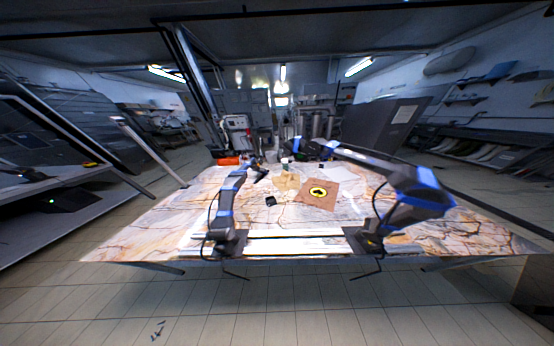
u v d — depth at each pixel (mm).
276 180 953
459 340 572
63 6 1384
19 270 946
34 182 903
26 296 798
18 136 1386
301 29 1973
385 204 670
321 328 623
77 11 1450
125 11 1483
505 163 1837
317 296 732
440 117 2818
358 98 5693
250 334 617
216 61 2856
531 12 1727
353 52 2791
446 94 2683
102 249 510
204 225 598
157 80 4118
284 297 735
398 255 436
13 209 1657
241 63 2936
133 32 1716
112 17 1562
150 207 1558
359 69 4077
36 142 1484
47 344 619
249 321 656
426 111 3079
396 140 1312
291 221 595
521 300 643
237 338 608
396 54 2911
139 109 3961
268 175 1057
